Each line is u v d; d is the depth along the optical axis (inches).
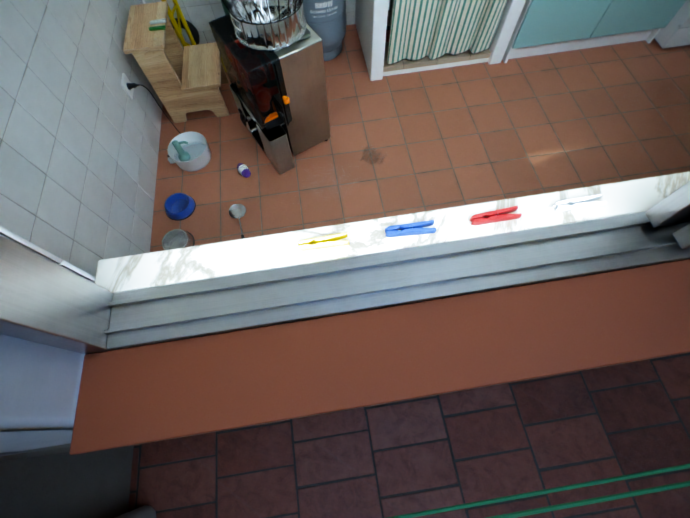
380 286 19.29
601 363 17.44
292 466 50.38
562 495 47.82
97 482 44.05
